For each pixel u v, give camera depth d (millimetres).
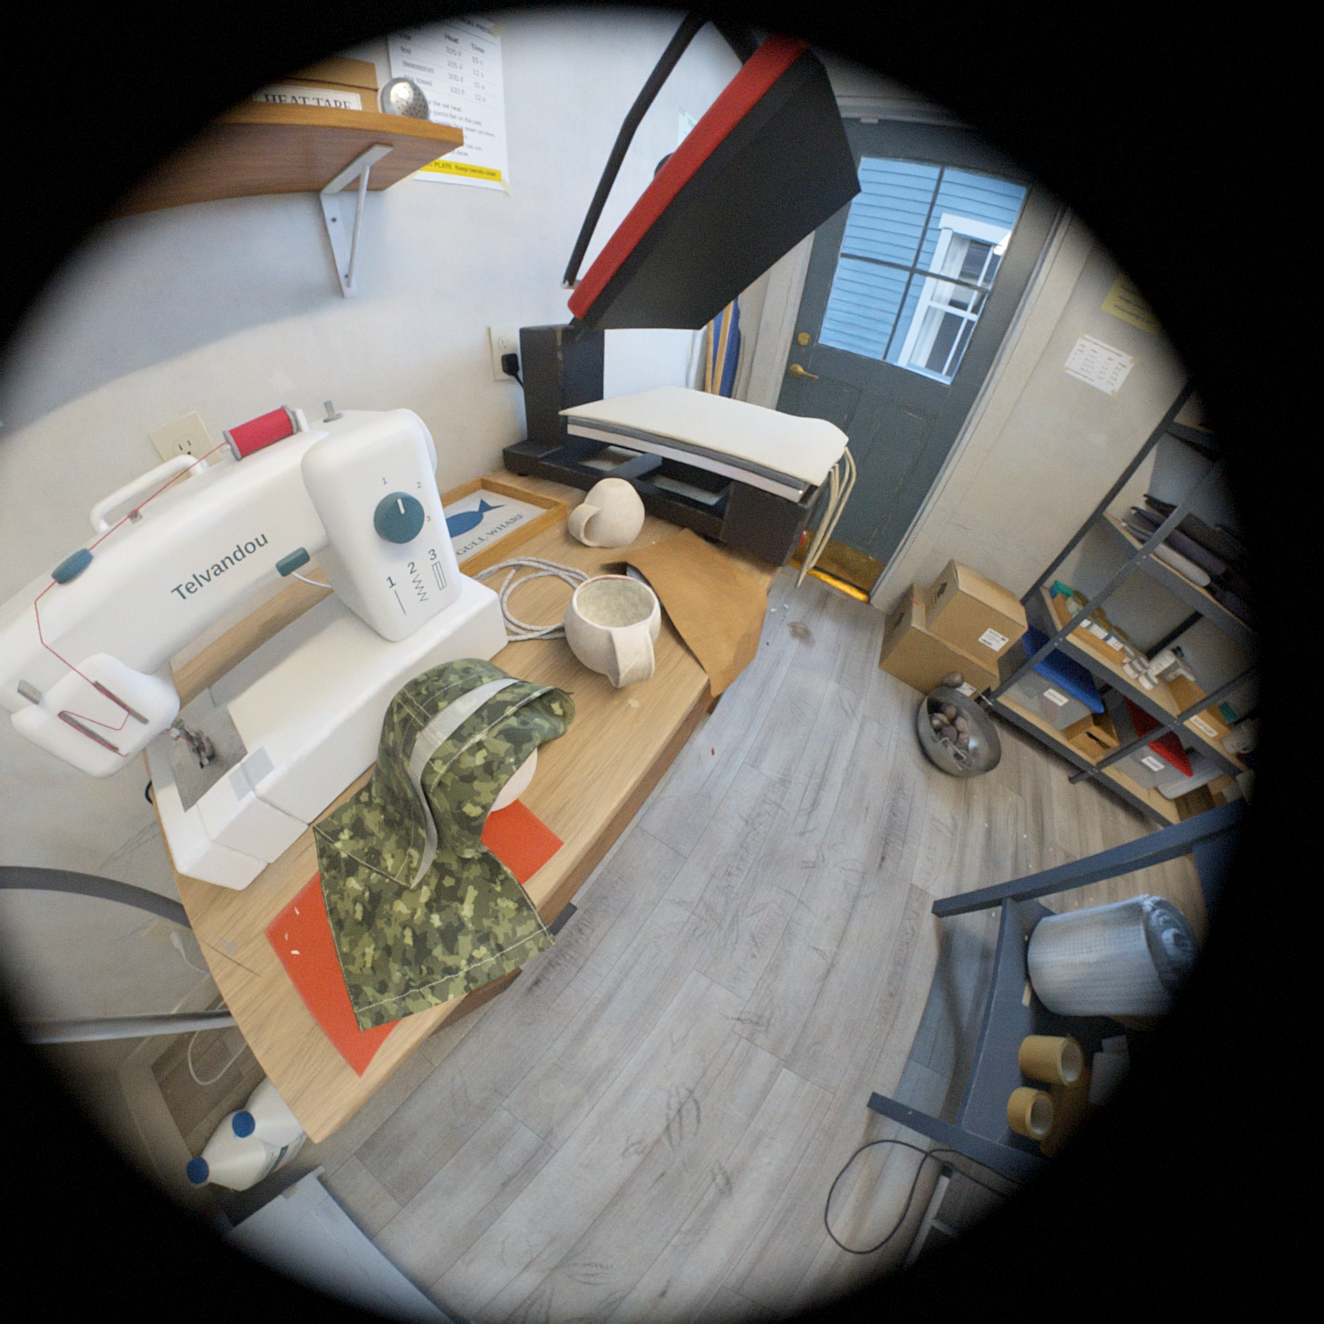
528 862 293
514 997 782
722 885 962
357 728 301
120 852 400
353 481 215
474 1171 499
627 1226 422
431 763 242
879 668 1458
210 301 240
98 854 364
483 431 703
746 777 1169
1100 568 847
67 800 309
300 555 220
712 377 1279
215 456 347
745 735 1267
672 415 542
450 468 694
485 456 746
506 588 509
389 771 282
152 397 250
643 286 359
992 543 1145
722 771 1185
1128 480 615
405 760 252
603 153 436
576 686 407
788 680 1416
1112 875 374
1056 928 461
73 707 124
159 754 247
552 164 402
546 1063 680
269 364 340
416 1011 213
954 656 1176
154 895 292
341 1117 157
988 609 1013
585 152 416
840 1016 703
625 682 344
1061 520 886
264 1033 184
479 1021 738
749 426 529
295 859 280
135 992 451
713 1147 535
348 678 306
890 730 1260
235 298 259
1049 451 797
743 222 293
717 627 451
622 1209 450
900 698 1355
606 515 523
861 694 1370
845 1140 498
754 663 1470
